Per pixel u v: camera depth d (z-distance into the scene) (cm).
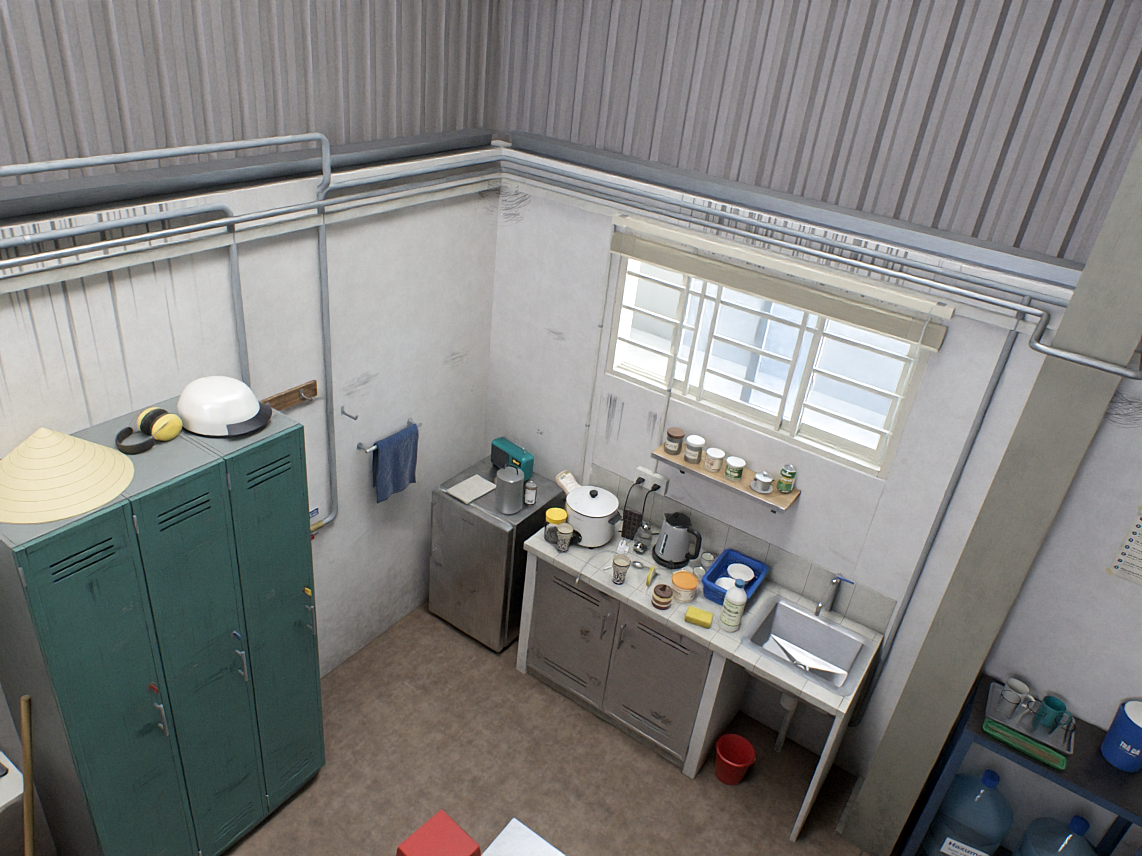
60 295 234.0
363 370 350.1
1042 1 254.0
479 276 394.4
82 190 229.8
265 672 298.3
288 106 290.1
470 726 387.8
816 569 356.5
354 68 307.6
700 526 384.8
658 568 372.5
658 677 363.9
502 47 371.4
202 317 275.3
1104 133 256.6
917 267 286.5
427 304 369.7
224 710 287.3
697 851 343.8
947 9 268.8
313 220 295.7
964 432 300.2
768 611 354.1
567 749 382.0
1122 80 249.5
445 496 405.5
